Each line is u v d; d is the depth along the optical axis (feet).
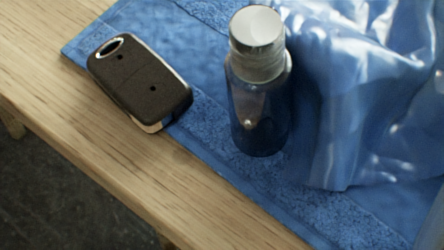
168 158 1.279
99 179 1.307
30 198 3.980
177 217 1.213
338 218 1.173
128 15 1.459
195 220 1.208
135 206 1.259
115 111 1.345
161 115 1.254
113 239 3.802
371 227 1.159
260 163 1.241
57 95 1.377
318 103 1.130
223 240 1.183
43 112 1.357
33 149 4.159
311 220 1.174
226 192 1.232
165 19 1.445
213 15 1.441
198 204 1.224
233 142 1.269
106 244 3.790
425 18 1.149
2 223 3.907
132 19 1.452
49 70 1.413
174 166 1.269
